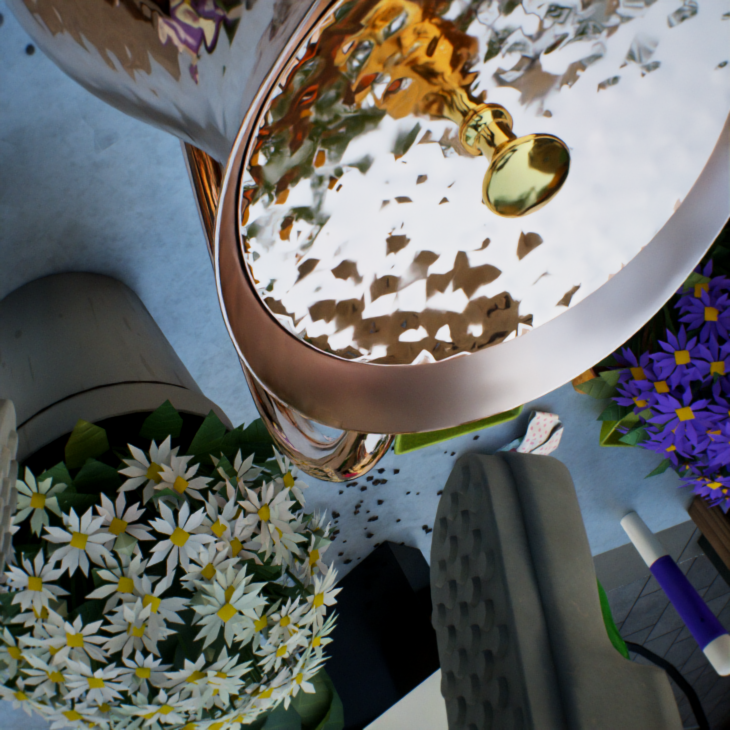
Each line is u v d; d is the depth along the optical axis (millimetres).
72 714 343
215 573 350
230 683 355
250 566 360
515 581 96
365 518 707
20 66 377
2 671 372
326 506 676
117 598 340
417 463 686
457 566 107
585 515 851
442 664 110
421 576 736
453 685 105
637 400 415
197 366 533
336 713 585
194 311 505
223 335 526
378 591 728
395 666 702
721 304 384
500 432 702
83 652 335
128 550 334
